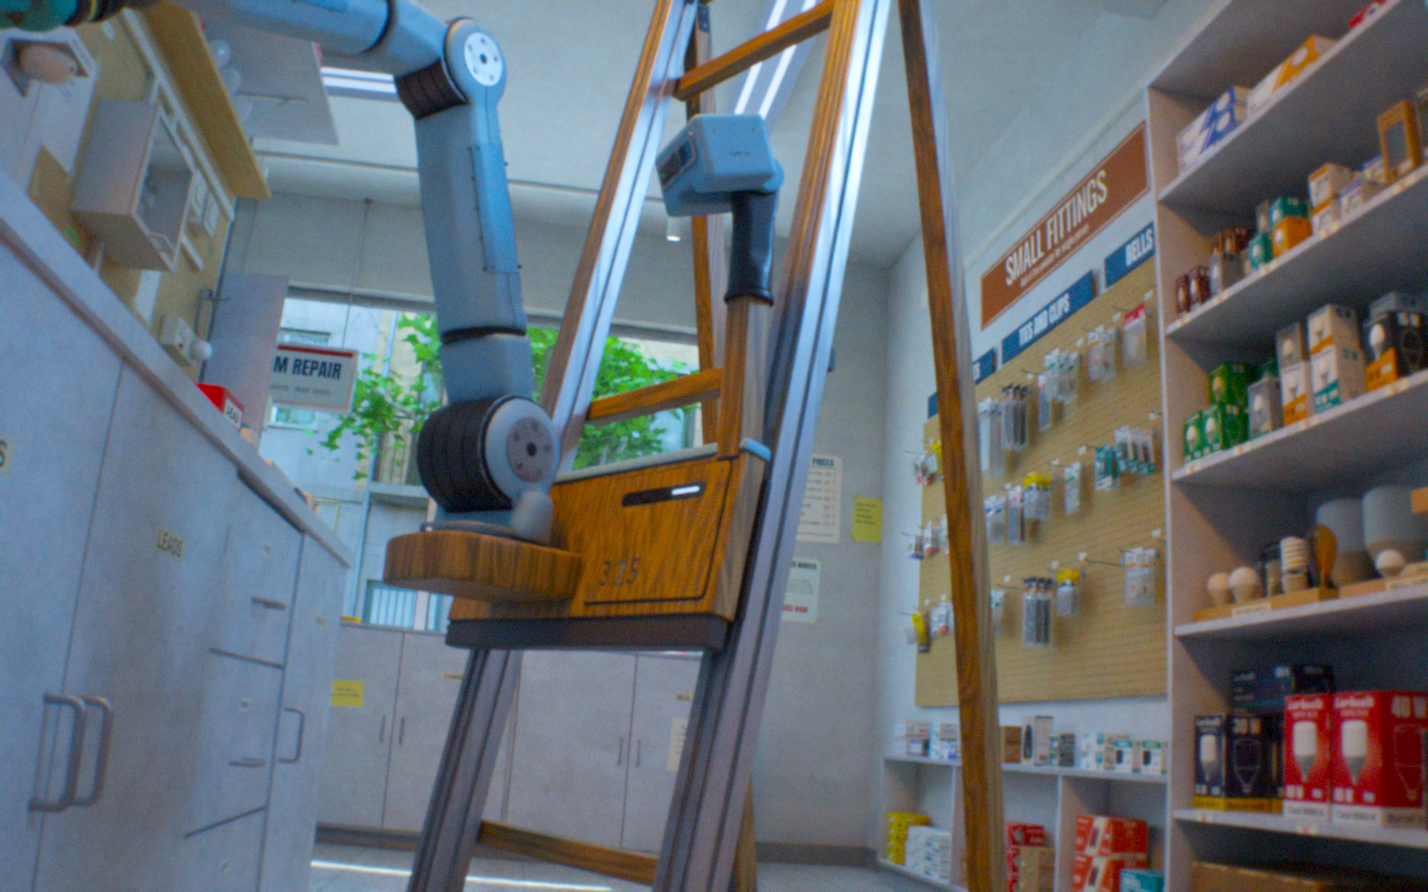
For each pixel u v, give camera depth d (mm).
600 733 4434
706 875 974
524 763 4363
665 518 1122
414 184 5239
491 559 1128
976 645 1305
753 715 1040
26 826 930
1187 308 2339
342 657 4361
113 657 1130
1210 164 2273
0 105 1466
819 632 5246
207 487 1430
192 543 1386
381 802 4246
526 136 4731
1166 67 2450
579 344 1505
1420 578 1597
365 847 4209
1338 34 2246
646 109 1651
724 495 1073
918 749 4202
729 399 1107
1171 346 2367
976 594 1313
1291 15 2209
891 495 5324
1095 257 3494
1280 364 2096
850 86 1285
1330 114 2035
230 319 2893
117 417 1084
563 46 4060
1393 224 1777
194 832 1553
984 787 1279
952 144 4509
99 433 1040
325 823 4212
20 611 895
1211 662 2202
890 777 4502
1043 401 3636
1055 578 3481
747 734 1031
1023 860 3214
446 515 1243
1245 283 2088
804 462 1136
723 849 992
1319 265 1961
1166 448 2314
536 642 1211
